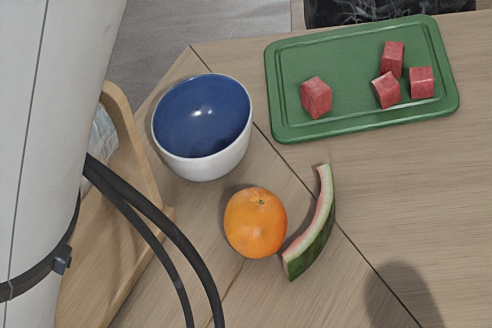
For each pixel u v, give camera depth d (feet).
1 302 0.851
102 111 2.884
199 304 3.091
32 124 0.759
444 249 3.067
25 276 0.864
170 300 3.120
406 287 2.997
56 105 0.771
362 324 2.937
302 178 3.370
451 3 4.757
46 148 0.794
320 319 2.975
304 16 5.246
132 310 3.119
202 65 3.856
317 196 3.304
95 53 0.783
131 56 8.049
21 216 0.819
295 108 3.566
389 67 3.562
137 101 7.663
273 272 3.125
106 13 0.764
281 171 3.408
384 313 2.949
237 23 8.094
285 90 3.639
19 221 0.820
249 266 3.157
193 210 3.358
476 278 2.972
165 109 3.481
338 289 3.037
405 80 3.566
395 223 3.170
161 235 3.247
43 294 0.924
